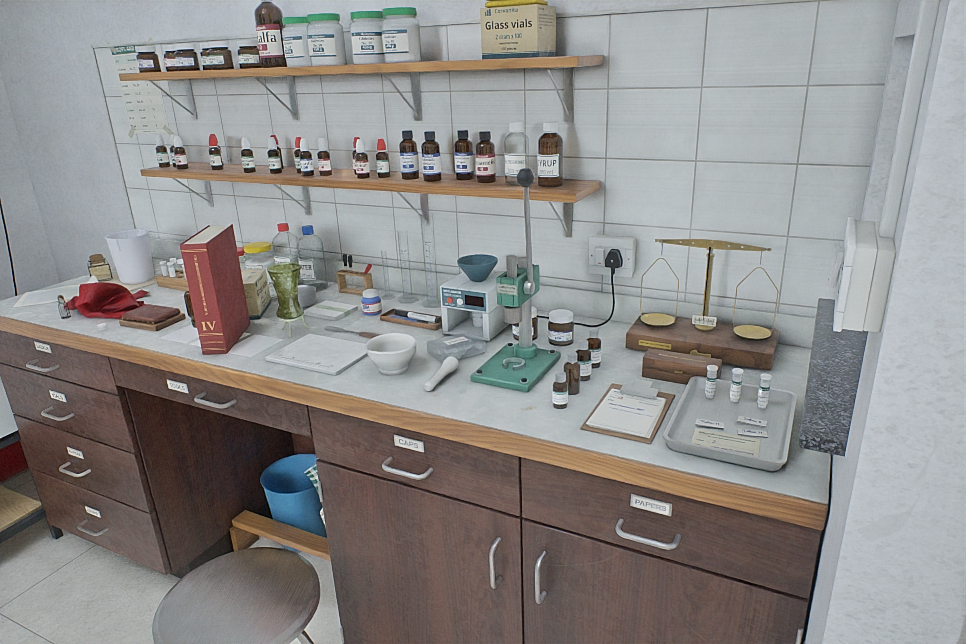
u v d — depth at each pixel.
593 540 1.193
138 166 2.265
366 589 1.543
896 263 0.613
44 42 2.265
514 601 1.336
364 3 1.674
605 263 1.552
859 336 1.163
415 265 1.881
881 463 0.673
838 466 0.938
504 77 1.575
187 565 2.040
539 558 1.236
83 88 2.256
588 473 1.124
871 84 1.256
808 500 0.972
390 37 1.521
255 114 1.956
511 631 1.370
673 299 1.574
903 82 1.167
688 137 1.435
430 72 1.657
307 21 1.676
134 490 1.870
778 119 1.346
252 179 1.819
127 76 1.901
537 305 1.730
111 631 1.902
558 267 1.681
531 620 1.332
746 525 1.044
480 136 1.546
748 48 1.327
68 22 2.179
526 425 1.198
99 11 2.099
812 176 1.353
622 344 1.515
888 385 0.645
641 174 1.507
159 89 2.096
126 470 1.852
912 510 0.675
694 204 1.477
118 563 2.164
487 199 1.706
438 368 1.433
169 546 1.948
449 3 1.574
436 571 1.411
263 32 1.714
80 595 2.038
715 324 1.455
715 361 1.313
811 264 1.411
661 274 1.566
